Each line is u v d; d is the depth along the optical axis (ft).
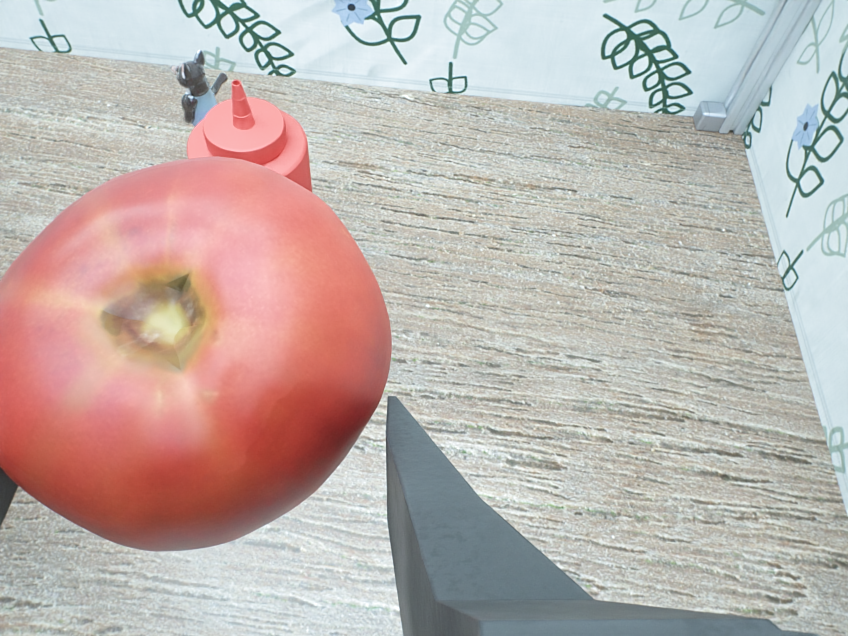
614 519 1.307
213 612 1.173
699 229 1.729
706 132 1.931
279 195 0.348
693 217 1.750
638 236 1.703
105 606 1.168
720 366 1.511
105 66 1.915
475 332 1.517
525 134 1.879
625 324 1.555
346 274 0.343
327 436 0.347
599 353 1.508
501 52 1.834
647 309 1.582
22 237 1.577
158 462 0.303
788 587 1.261
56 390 0.299
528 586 0.240
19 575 1.186
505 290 1.585
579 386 1.460
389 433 0.359
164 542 0.334
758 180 1.813
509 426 1.398
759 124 1.838
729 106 1.902
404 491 0.302
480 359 1.480
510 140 1.862
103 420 0.298
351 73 1.919
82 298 0.315
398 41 1.827
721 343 1.544
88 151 1.736
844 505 1.354
